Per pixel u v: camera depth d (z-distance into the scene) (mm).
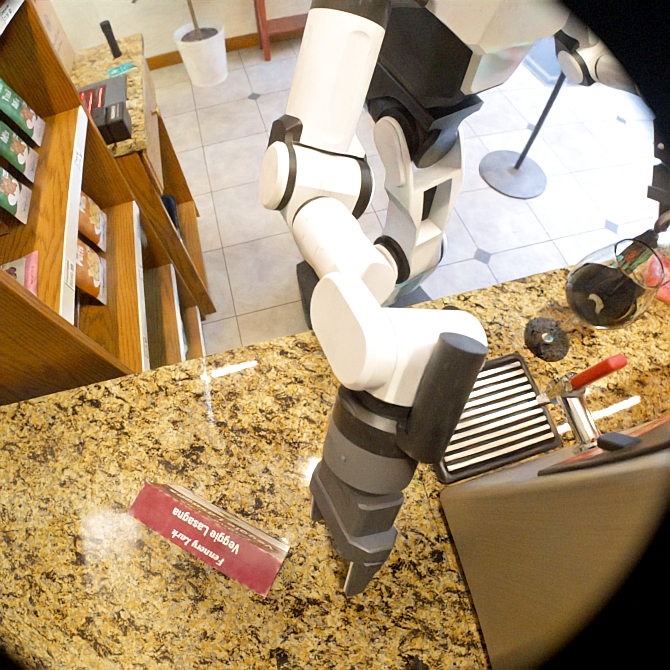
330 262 361
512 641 319
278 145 414
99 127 831
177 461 546
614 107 2160
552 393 349
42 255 565
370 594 452
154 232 1139
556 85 1429
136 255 918
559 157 1962
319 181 422
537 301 608
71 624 455
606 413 518
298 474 525
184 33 2315
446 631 423
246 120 2279
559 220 1771
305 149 425
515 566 301
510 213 1810
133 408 587
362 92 407
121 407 589
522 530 282
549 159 1959
